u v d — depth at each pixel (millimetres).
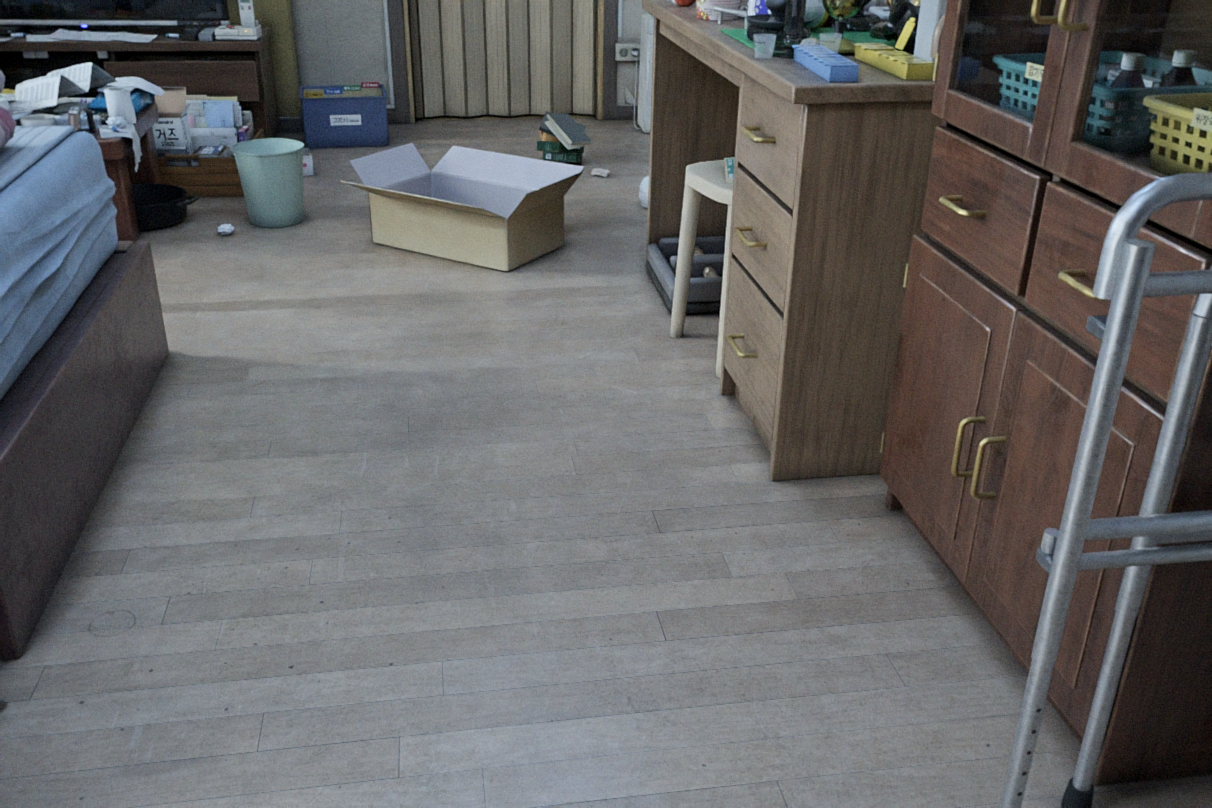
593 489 2100
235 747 1482
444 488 2096
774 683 1610
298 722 1525
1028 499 1511
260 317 2863
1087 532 1117
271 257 3293
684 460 2207
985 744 1506
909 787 1434
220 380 2515
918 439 1844
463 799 1404
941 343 1741
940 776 1452
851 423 2108
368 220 3645
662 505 2051
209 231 3510
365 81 4887
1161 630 1339
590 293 3058
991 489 1617
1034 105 1709
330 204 3806
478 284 3110
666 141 3084
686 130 3080
